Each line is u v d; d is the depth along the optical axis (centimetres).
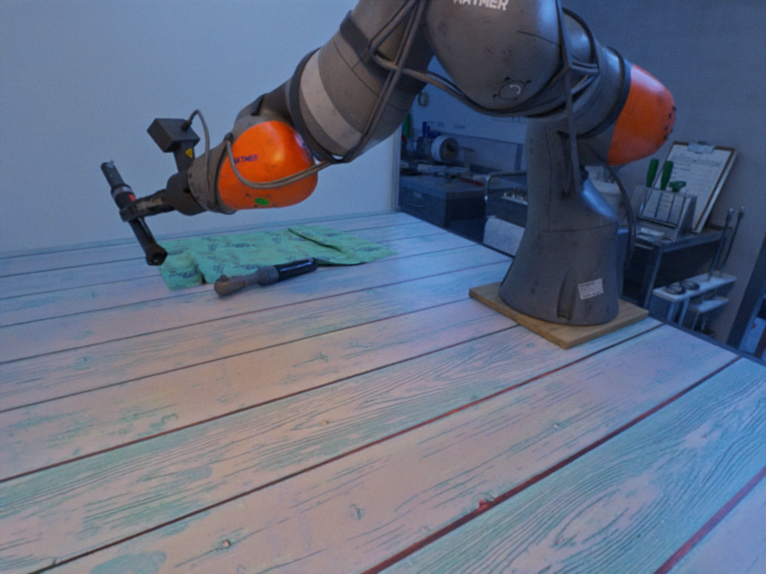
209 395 61.2
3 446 50.2
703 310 152.8
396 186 162.7
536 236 83.2
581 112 61.2
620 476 50.6
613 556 41.3
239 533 42.0
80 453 50.1
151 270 102.1
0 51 95.4
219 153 64.1
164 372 65.6
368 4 47.8
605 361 73.9
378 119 51.5
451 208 226.3
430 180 241.1
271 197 65.9
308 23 128.2
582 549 41.9
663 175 150.1
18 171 104.8
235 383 64.0
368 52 47.7
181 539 41.1
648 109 65.5
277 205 68.6
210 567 38.7
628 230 82.9
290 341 75.6
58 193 110.8
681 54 165.5
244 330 78.3
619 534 43.5
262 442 53.4
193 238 124.7
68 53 102.0
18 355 67.6
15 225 108.2
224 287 88.3
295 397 61.7
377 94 50.6
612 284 83.3
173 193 71.3
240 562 39.3
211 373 66.0
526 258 85.6
